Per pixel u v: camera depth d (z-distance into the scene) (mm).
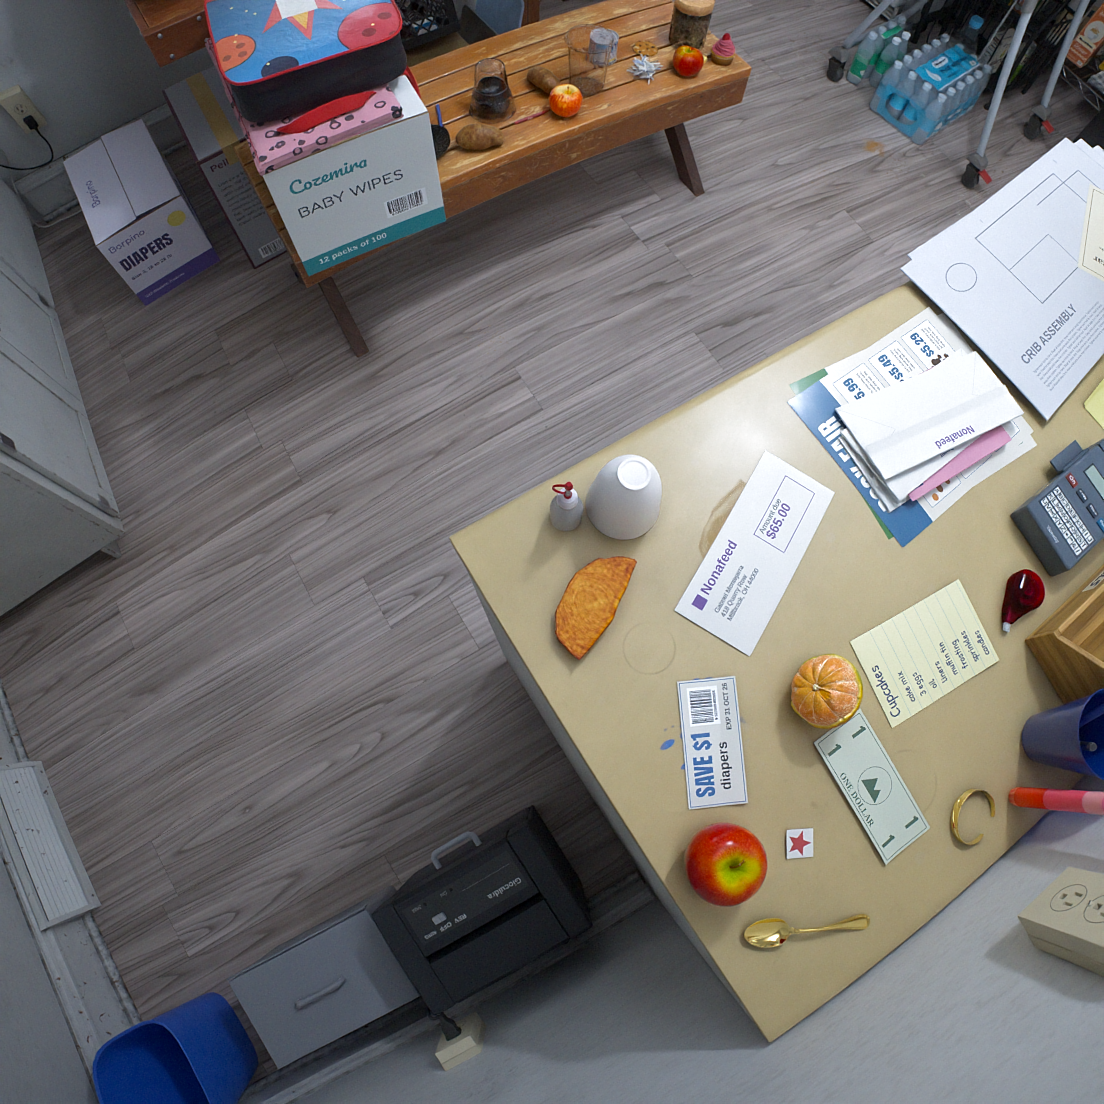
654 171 2035
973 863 653
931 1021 497
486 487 1729
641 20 1602
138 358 1819
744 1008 646
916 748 688
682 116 1620
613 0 1627
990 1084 403
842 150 2102
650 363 1836
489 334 1850
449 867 1150
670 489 762
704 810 669
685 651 713
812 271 1944
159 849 1460
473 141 1406
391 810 1511
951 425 770
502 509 754
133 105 1850
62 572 1540
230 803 1500
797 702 665
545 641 713
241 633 1612
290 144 1041
